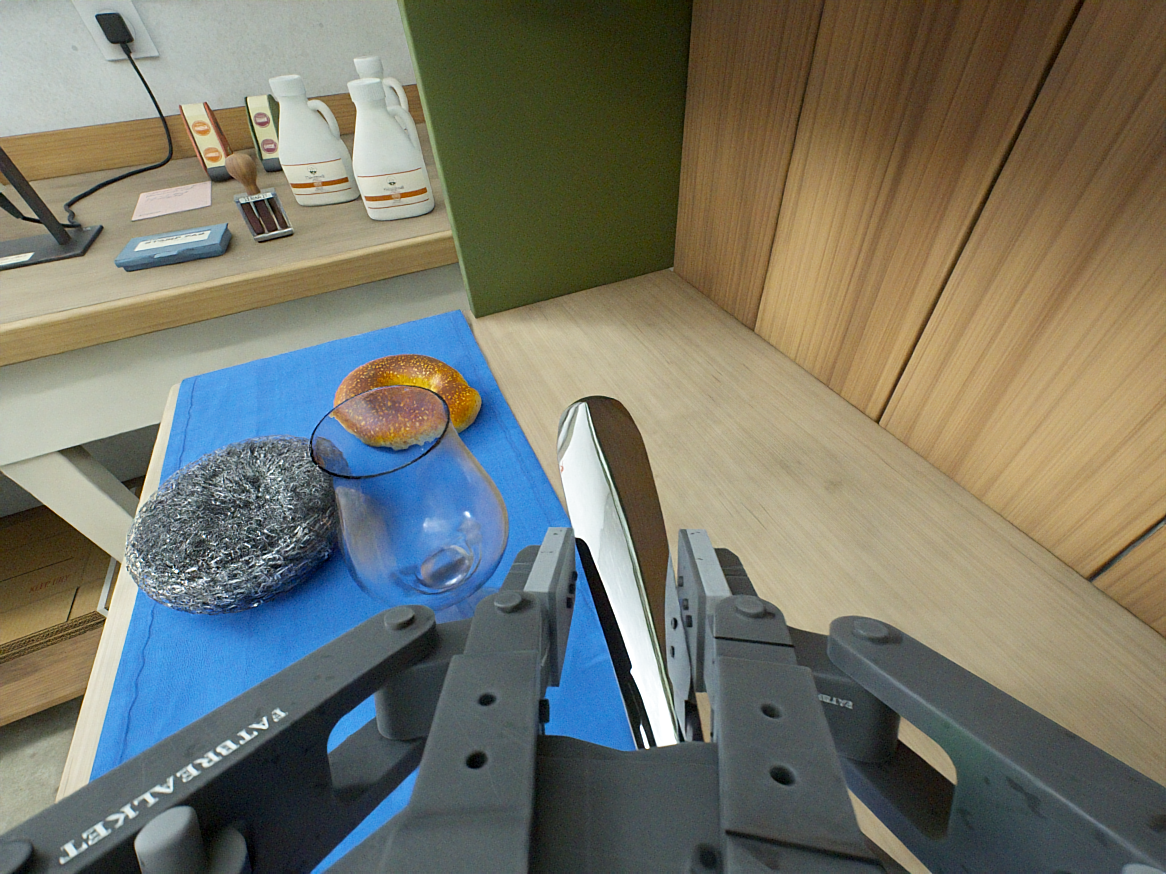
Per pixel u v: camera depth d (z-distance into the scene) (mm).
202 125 843
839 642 80
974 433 289
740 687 63
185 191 820
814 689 62
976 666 228
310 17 952
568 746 63
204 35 910
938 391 301
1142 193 196
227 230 655
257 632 256
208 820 57
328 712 70
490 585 269
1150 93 186
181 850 51
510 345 441
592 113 405
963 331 276
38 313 532
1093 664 226
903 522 286
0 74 842
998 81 226
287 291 599
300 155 689
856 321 339
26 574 1046
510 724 58
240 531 247
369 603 263
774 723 57
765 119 355
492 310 478
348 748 85
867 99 284
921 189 272
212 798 57
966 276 265
